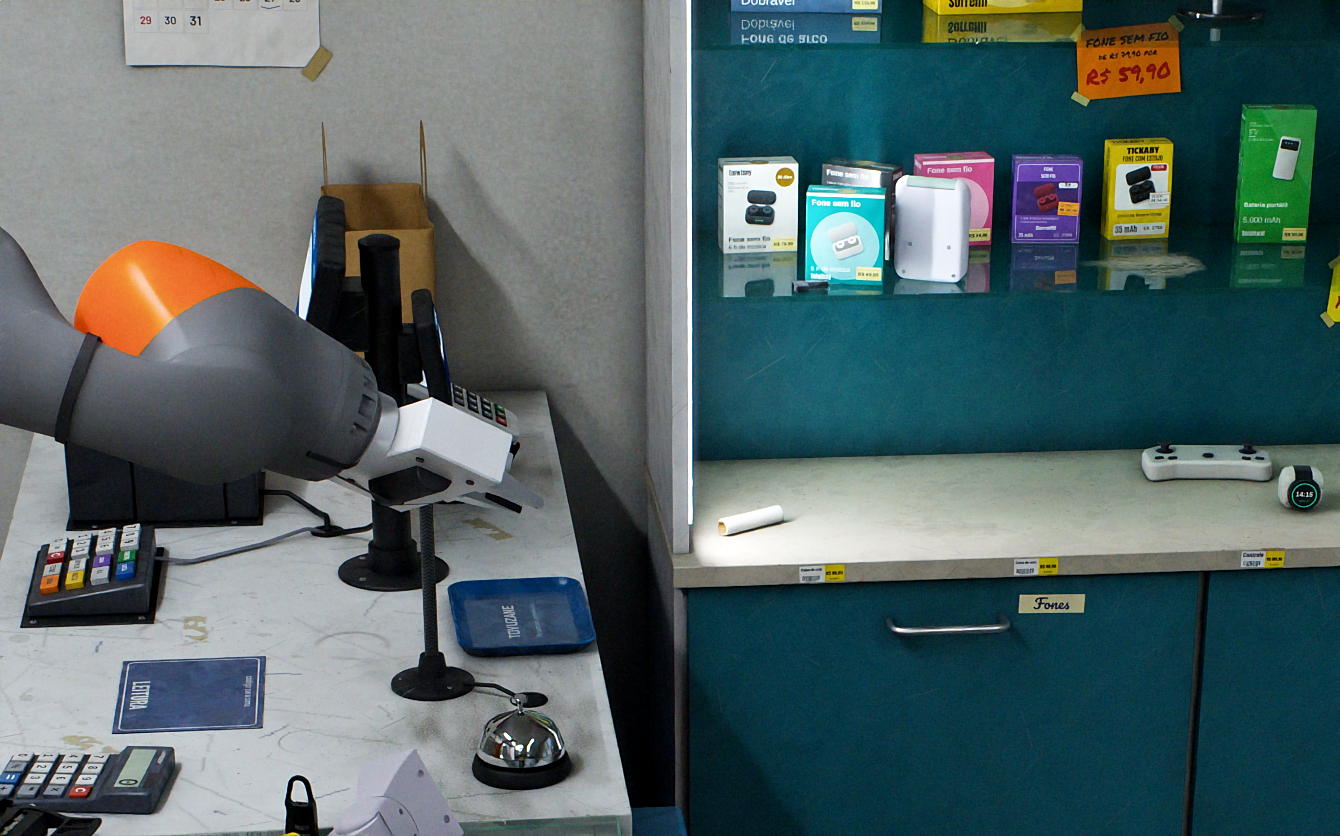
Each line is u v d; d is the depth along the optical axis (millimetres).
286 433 2191
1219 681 3666
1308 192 3690
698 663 3550
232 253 3633
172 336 2151
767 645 3555
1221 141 3756
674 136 3328
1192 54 3706
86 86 3529
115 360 2114
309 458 2246
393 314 3067
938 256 3505
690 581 3495
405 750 2563
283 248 3640
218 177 3594
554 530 3317
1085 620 3606
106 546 3140
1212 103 3735
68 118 3540
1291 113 3649
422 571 2879
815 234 3478
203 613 3078
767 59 3628
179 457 2159
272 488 3412
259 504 3359
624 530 3850
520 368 3745
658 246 3525
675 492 3493
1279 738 3710
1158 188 3693
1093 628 3611
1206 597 3626
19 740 2792
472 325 3713
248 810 2674
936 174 3615
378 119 3596
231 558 3216
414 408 2277
